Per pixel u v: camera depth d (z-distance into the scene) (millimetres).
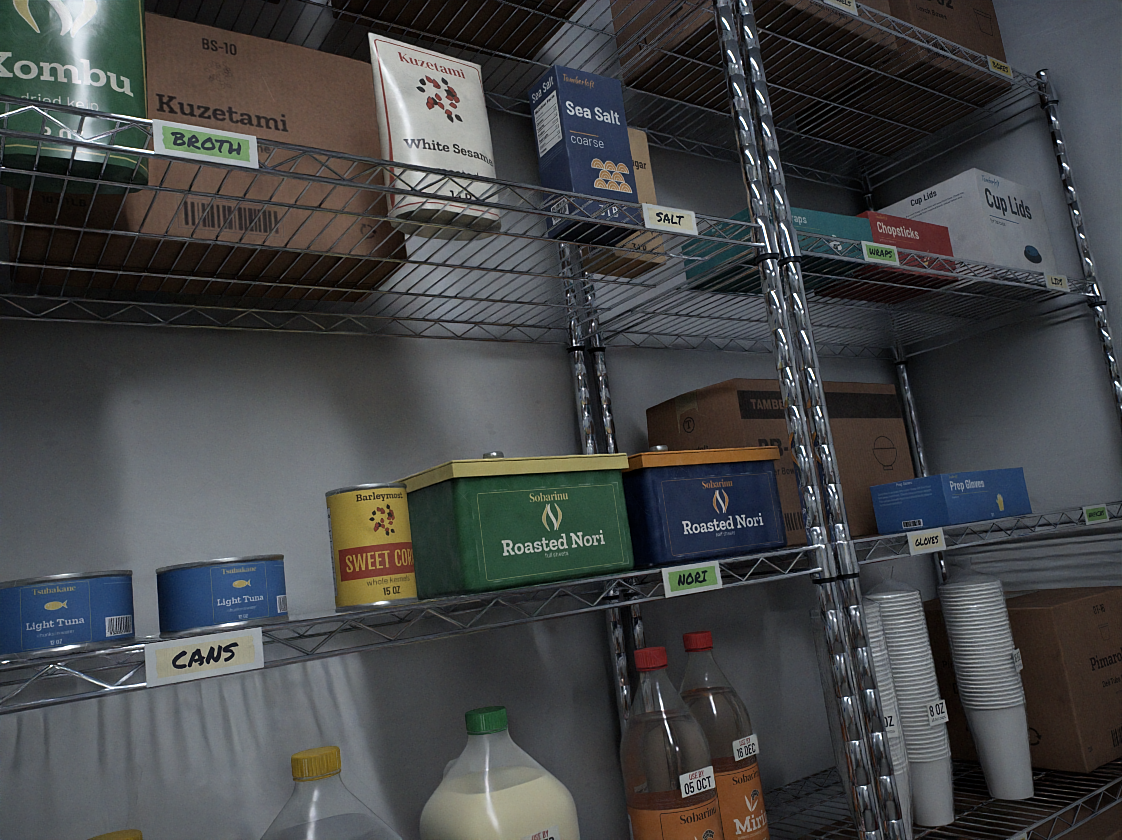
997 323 1852
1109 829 1349
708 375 1679
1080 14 1710
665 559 1026
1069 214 1692
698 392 1373
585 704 1370
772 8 1364
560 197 938
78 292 1080
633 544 1056
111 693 608
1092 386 1702
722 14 1173
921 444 1961
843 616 1156
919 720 1243
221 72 1011
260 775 1083
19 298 1042
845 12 1346
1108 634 1484
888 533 1269
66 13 782
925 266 1327
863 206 2101
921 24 1605
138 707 1024
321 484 1204
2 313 1029
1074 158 1723
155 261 987
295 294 1152
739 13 1205
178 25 994
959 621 1344
